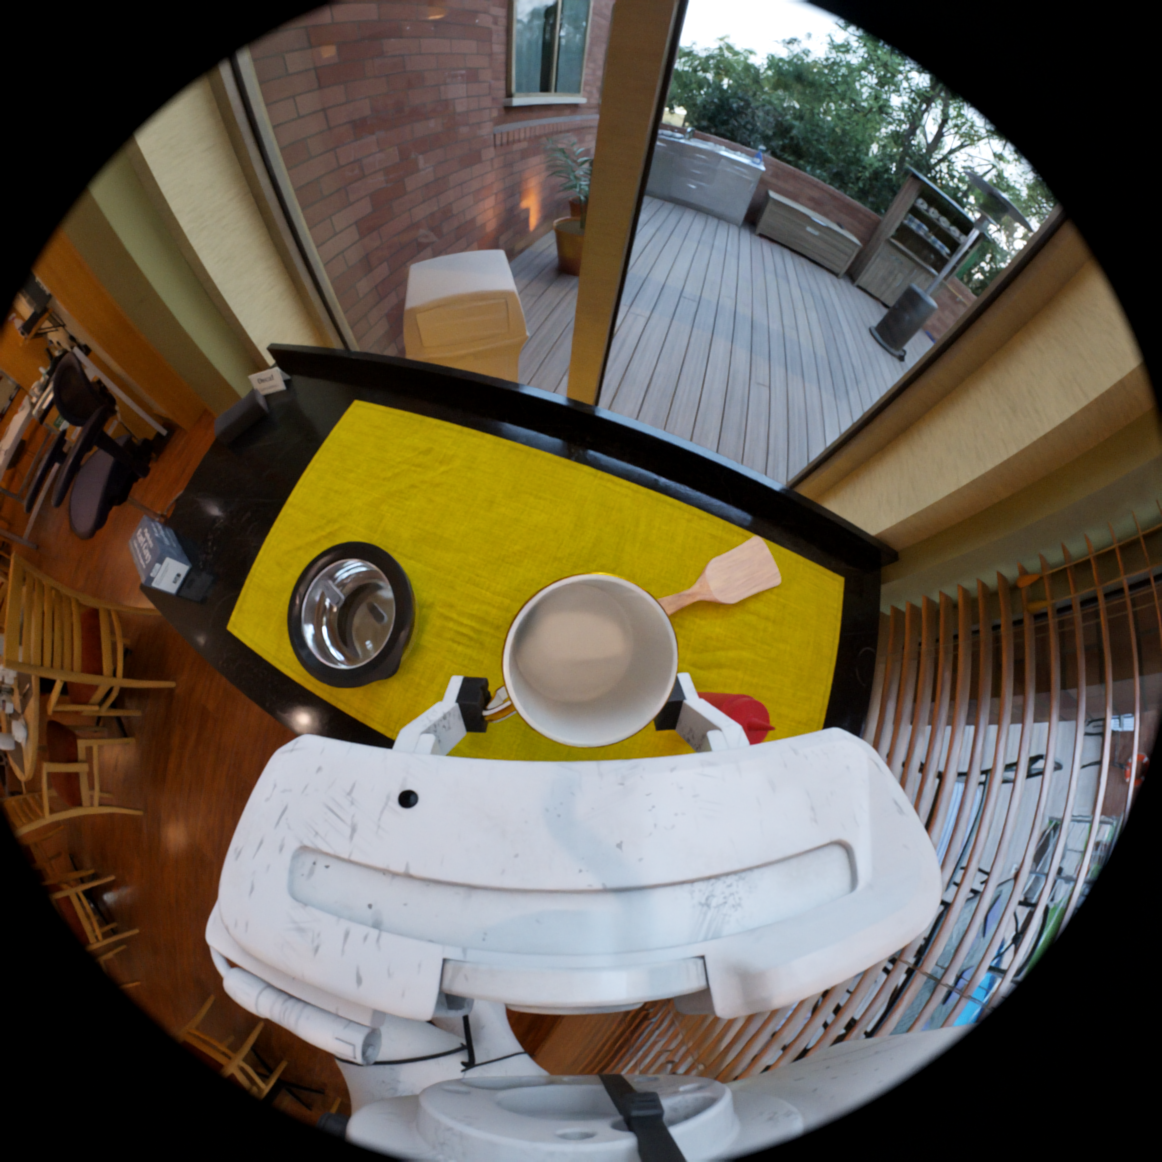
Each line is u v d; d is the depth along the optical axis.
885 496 0.491
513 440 0.531
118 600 1.121
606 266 0.444
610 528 0.497
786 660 0.458
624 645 0.173
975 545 0.321
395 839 0.066
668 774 0.086
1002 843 0.142
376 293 1.191
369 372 0.553
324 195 0.636
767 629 0.470
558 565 0.476
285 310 0.600
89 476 0.556
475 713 0.127
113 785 0.770
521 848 0.068
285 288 0.560
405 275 1.285
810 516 0.505
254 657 0.400
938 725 0.354
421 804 0.077
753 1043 0.222
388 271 1.172
